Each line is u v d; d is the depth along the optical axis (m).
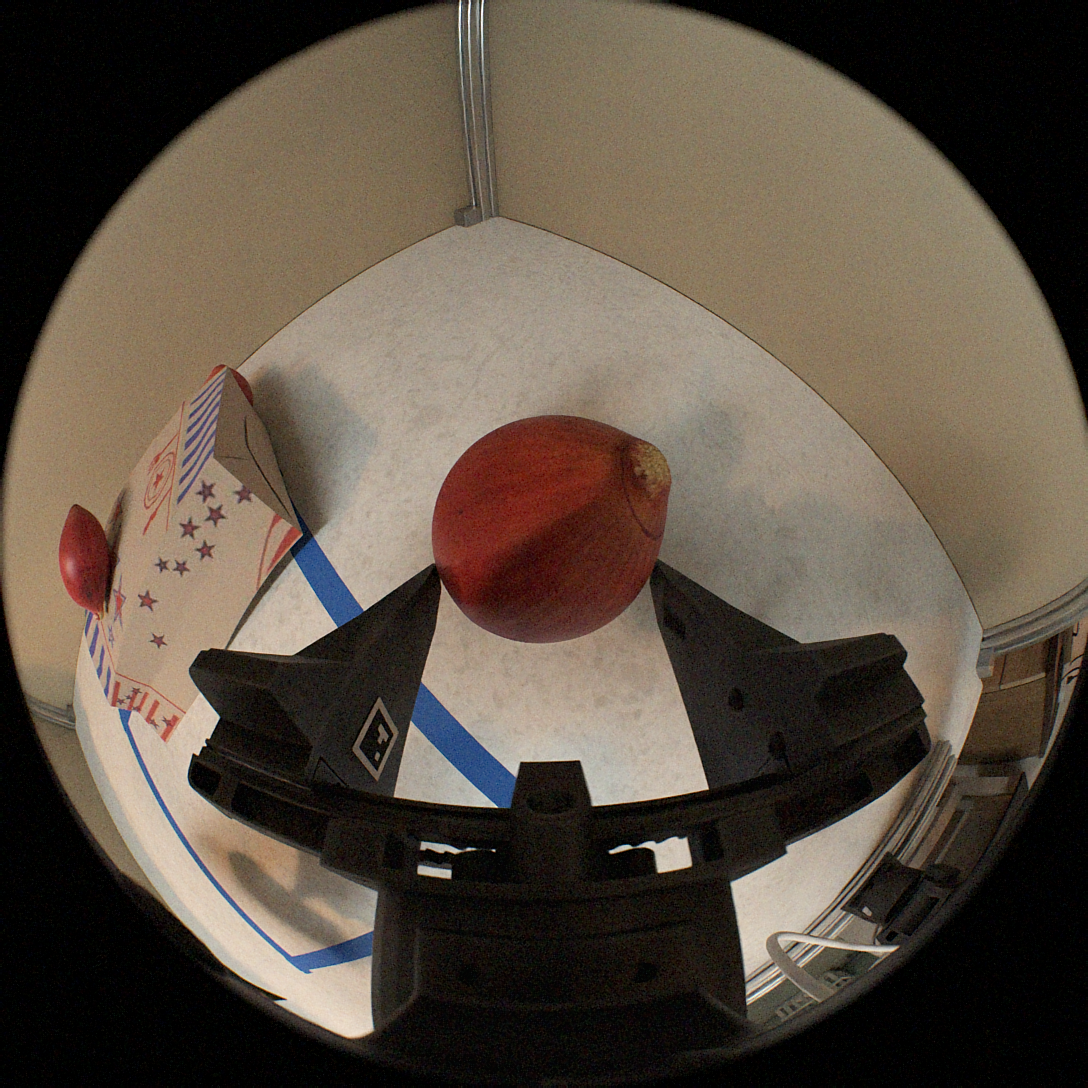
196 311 0.210
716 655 0.084
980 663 0.197
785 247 0.209
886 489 0.271
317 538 0.249
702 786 0.198
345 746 0.065
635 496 0.088
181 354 0.228
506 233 0.385
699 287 0.319
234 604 0.200
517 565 0.089
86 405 0.116
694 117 0.137
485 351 0.304
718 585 0.241
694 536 0.252
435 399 0.287
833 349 0.251
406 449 0.272
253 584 0.204
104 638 0.126
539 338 0.310
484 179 0.332
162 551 0.136
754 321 0.302
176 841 0.131
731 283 0.286
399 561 0.245
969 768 0.334
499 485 0.090
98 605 0.114
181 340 0.216
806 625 0.232
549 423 0.099
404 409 0.284
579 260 0.359
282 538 0.205
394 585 0.239
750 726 0.068
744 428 0.283
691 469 0.269
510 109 0.212
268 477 0.207
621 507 0.088
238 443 0.178
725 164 0.172
